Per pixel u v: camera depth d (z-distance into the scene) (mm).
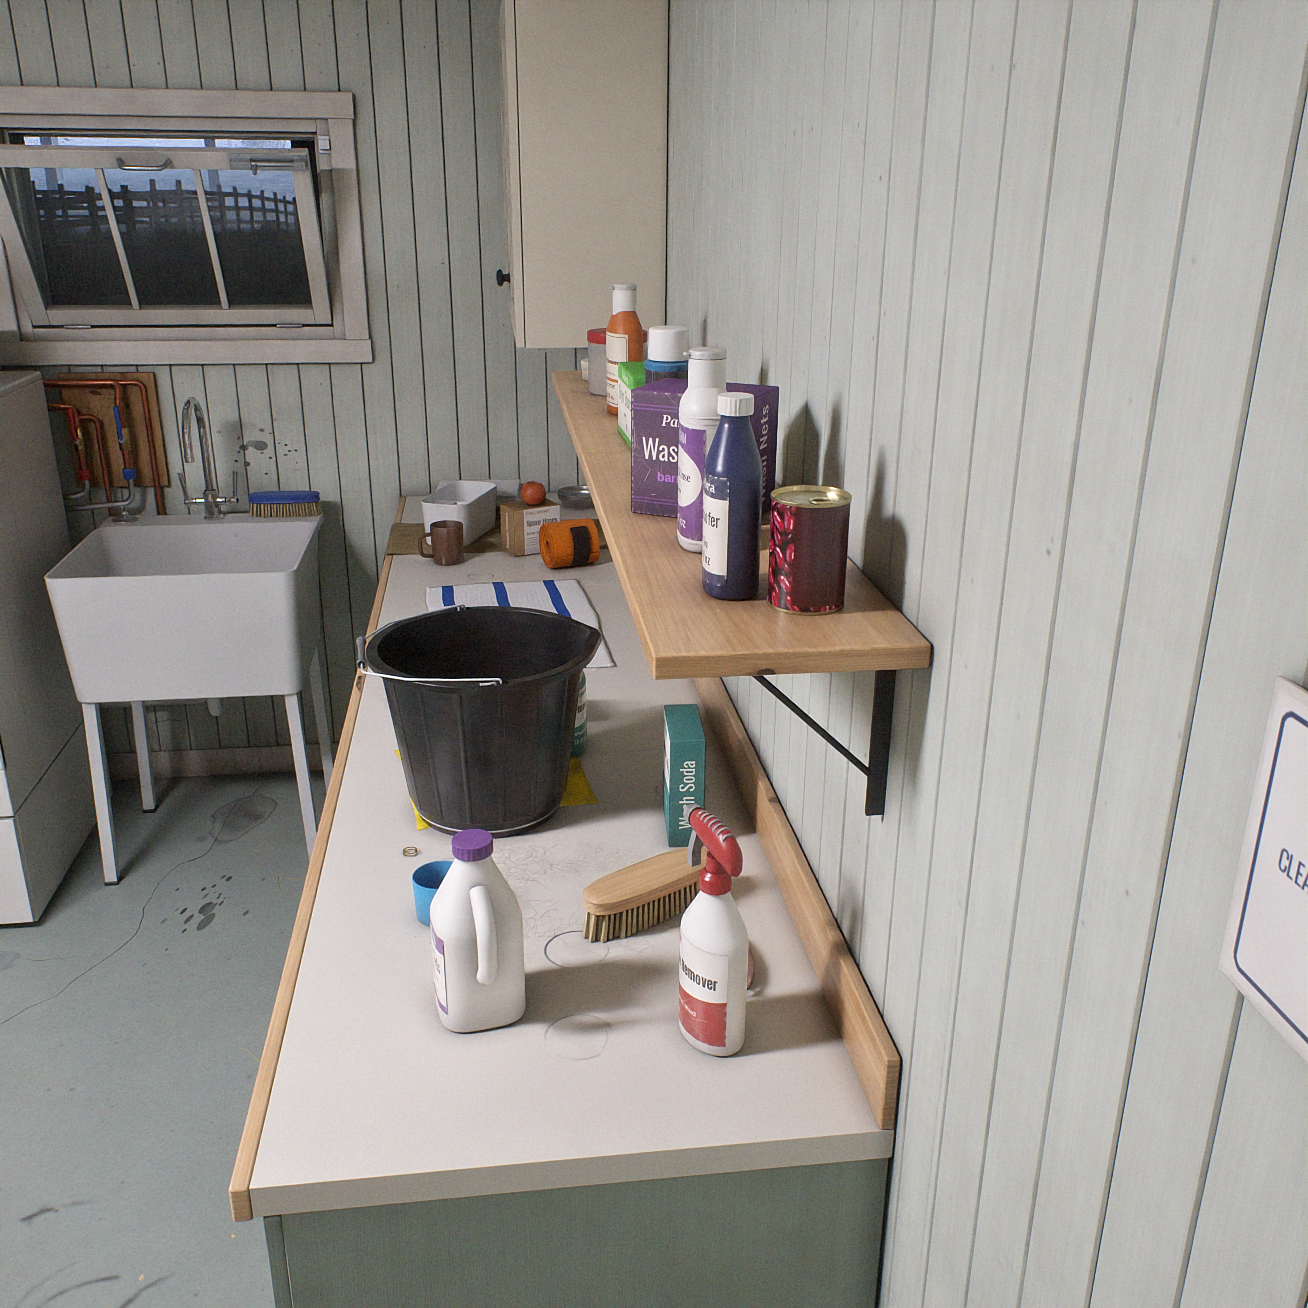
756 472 1169
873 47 1208
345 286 3487
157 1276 2185
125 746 3908
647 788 1972
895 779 1231
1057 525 854
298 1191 1204
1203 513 679
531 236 2573
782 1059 1372
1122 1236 805
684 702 2293
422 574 3009
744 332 1865
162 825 3677
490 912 1343
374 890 1688
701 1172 1260
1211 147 659
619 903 1562
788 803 1699
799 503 1154
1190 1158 719
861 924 1377
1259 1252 656
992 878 994
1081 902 843
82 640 3092
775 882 1713
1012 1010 966
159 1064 2698
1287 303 601
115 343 3462
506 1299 1290
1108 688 794
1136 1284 790
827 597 1168
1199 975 702
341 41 3285
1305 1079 612
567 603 2799
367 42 3293
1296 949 601
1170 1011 734
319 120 3344
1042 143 854
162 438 3577
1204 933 695
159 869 3446
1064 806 862
